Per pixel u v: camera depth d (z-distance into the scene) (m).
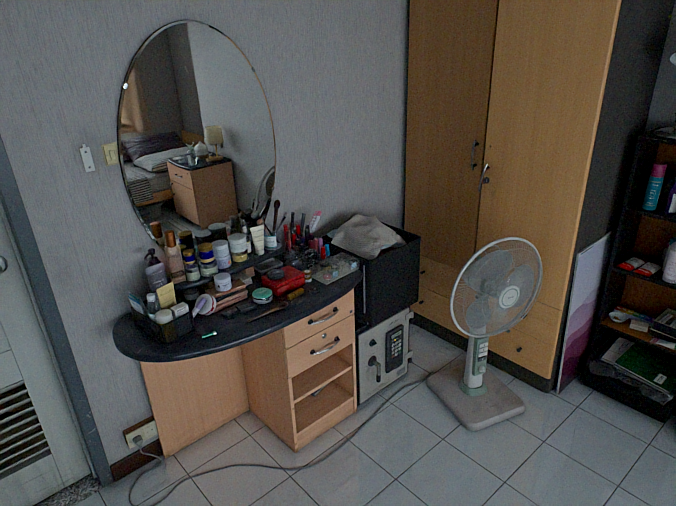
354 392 2.315
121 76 1.630
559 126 1.965
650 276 2.187
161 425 2.101
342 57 2.192
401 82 2.477
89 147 1.632
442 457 2.123
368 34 2.248
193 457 2.174
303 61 2.067
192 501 1.982
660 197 2.238
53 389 1.892
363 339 2.246
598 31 1.761
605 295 2.339
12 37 1.416
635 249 2.387
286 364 1.964
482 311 2.022
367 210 2.600
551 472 2.039
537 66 1.955
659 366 2.318
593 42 1.783
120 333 1.759
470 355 2.327
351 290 2.074
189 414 2.181
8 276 1.674
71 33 1.504
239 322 1.791
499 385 2.434
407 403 2.413
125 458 2.077
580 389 2.456
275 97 2.031
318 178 2.313
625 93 1.948
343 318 2.095
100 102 1.613
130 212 1.785
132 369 1.983
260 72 1.953
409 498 1.956
